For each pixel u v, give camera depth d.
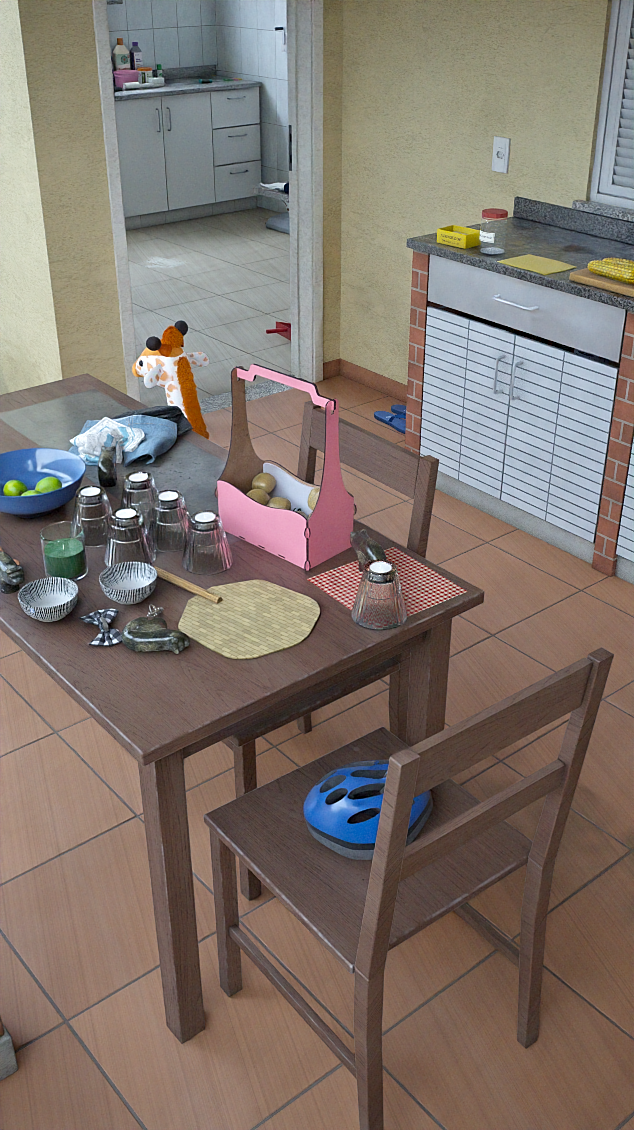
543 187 3.933
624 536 3.471
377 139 4.499
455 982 2.206
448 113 4.163
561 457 3.571
